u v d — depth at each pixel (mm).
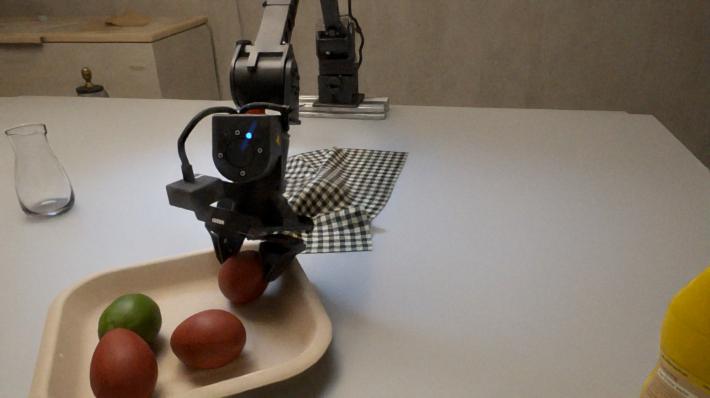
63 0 2623
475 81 2449
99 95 1819
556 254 726
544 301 634
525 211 840
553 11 2263
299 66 2563
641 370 531
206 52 2457
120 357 480
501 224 804
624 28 2245
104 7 2602
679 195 874
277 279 667
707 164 2433
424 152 1080
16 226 844
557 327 592
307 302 584
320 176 895
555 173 968
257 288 612
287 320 608
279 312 625
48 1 2638
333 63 1247
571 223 801
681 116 2361
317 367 547
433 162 1031
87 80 1820
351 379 531
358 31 1248
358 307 634
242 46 624
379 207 864
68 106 1467
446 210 850
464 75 2446
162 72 2088
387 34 2425
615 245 742
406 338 583
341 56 1303
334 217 804
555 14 2267
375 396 511
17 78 2169
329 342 530
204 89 2457
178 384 530
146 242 787
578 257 717
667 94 2331
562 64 2351
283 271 617
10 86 2192
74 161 1091
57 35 2054
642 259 709
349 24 1194
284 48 627
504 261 714
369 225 813
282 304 633
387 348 570
